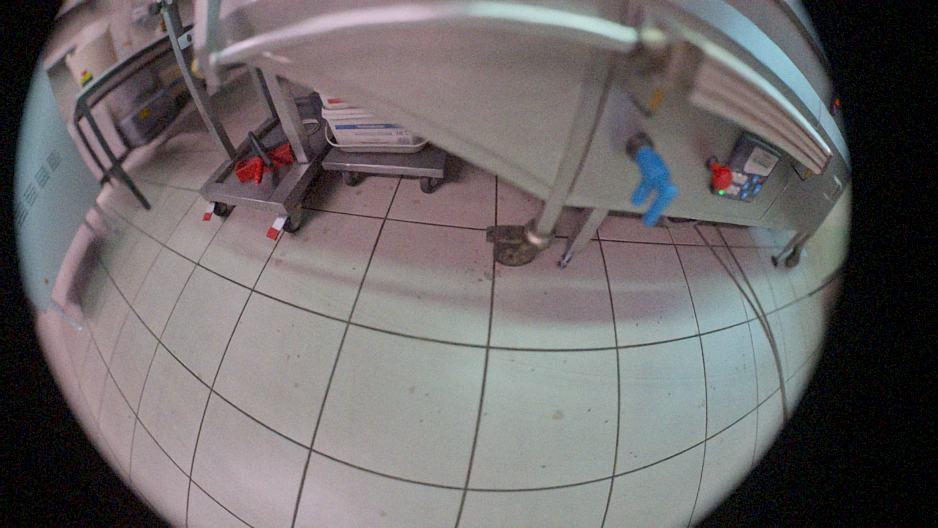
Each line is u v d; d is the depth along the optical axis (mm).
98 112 865
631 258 562
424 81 295
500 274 574
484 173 817
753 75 99
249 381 389
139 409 221
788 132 99
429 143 737
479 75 277
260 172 629
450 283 567
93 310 367
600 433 294
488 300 533
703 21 137
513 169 373
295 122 605
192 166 1006
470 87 290
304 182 668
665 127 254
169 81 1681
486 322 498
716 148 239
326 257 625
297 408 366
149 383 296
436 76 288
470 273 582
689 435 204
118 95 979
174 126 1561
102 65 453
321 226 697
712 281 454
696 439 186
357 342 476
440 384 414
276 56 292
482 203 729
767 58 104
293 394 386
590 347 429
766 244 463
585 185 361
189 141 1240
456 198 747
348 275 589
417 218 703
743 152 206
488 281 565
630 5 169
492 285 559
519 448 309
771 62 102
